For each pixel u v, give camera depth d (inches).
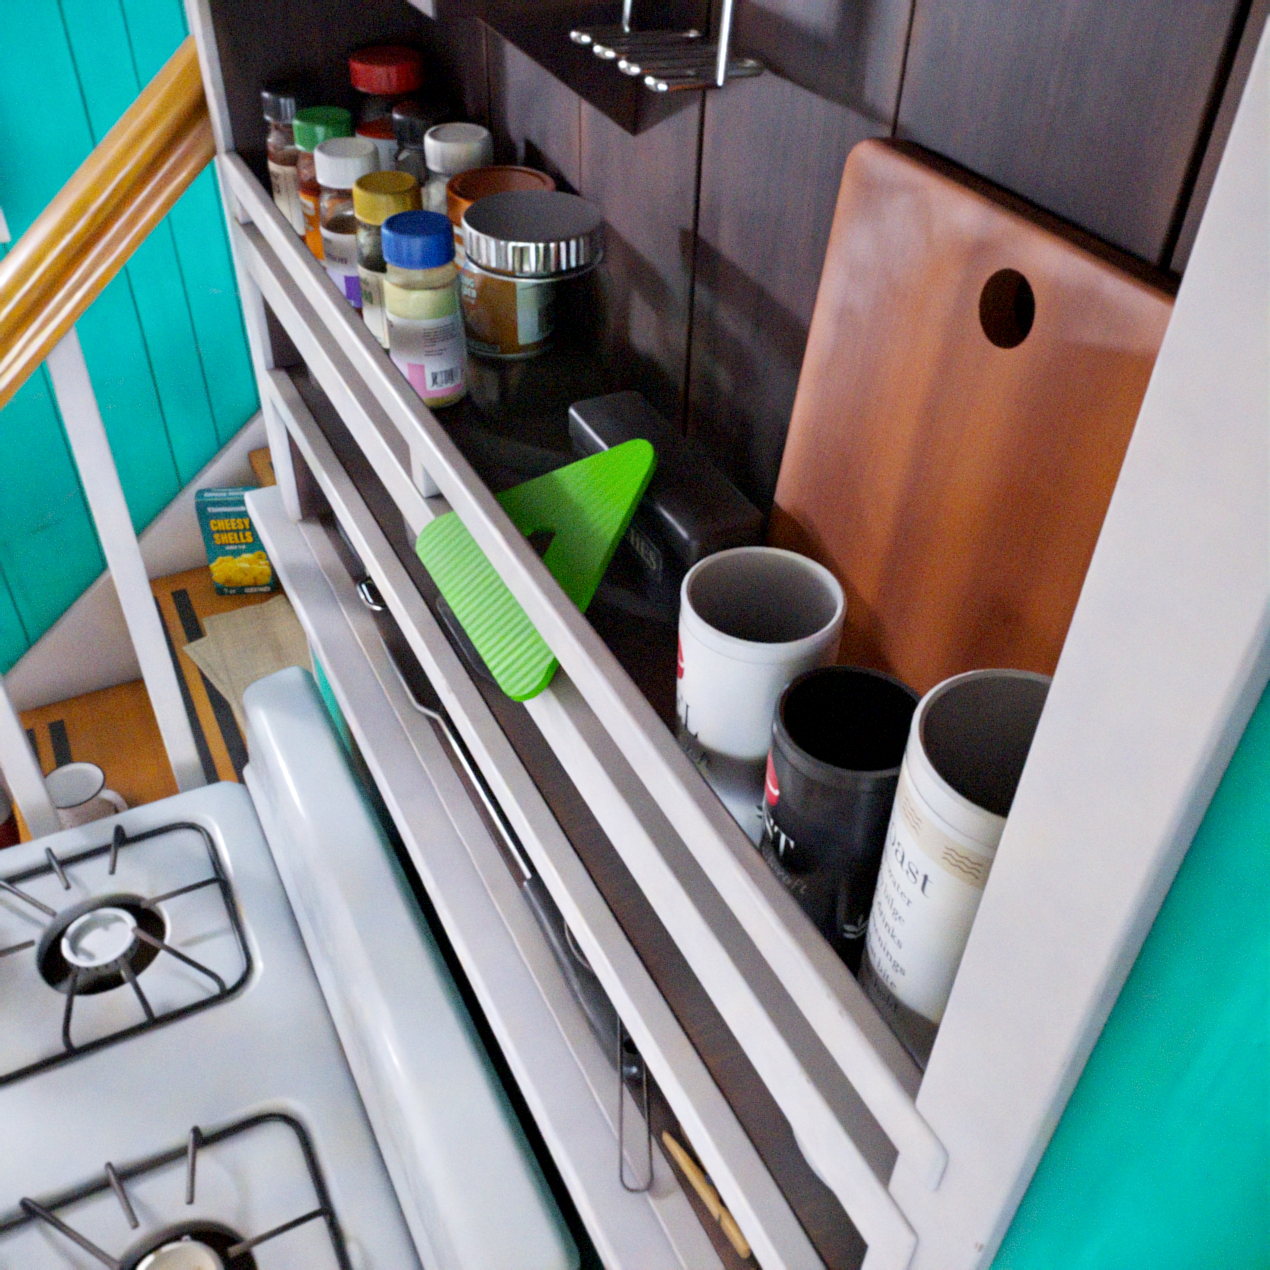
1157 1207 10.31
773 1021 15.72
